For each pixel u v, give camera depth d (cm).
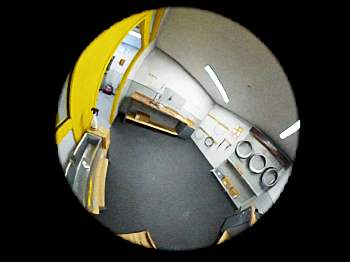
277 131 73.3
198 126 414.0
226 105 271.4
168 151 216.6
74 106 16.6
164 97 247.0
